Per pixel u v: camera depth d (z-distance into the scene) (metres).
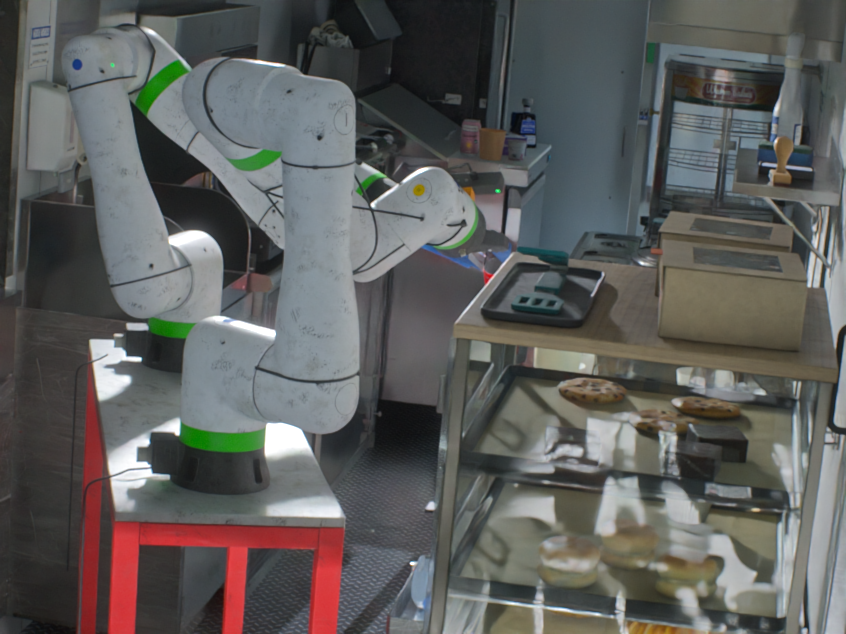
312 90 2.775
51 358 4.580
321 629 2.981
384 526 5.981
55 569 4.678
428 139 6.868
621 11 8.040
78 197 4.678
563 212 8.233
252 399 2.933
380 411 7.326
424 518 6.093
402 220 3.188
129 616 2.920
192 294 3.652
